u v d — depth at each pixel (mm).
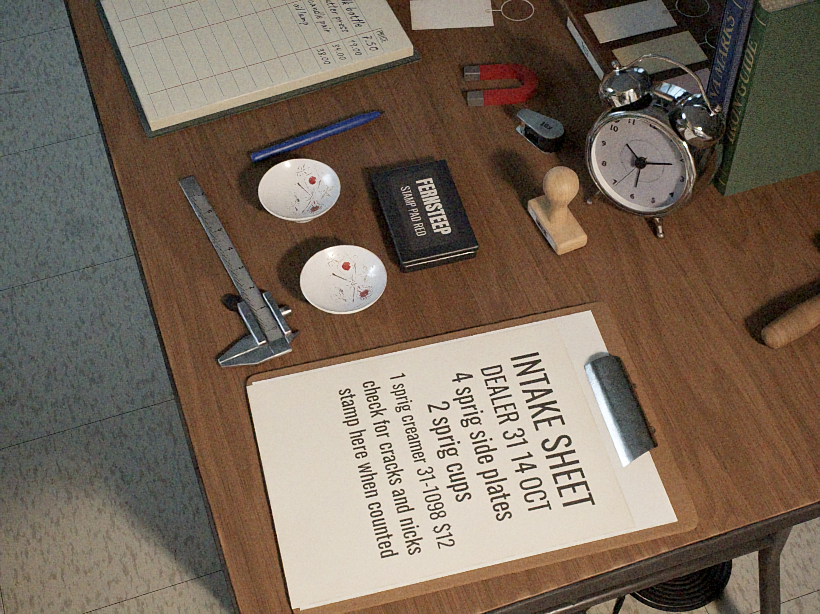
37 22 2569
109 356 2087
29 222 2260
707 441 1067
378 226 1212
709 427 1075
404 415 1083
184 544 1887
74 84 2462
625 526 1018
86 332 2117
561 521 1022
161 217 1224
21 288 2174
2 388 2055
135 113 1307
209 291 1170
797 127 1178
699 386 1099
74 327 2123
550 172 1149
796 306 1112
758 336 1128
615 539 1013
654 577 1465
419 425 1077
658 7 1375
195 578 1855
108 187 2304
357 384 1102
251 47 1337
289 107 1307
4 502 1934
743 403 1088
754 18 1073
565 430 1071
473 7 1388
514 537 1014
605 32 1353
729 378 1103
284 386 1102
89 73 1343
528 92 1298
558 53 1345
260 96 1306
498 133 1279
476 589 994
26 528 1908
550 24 1372
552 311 1145
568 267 1178
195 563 1869
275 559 1013
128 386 2052
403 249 1171
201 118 1296
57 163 2342
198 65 1323
